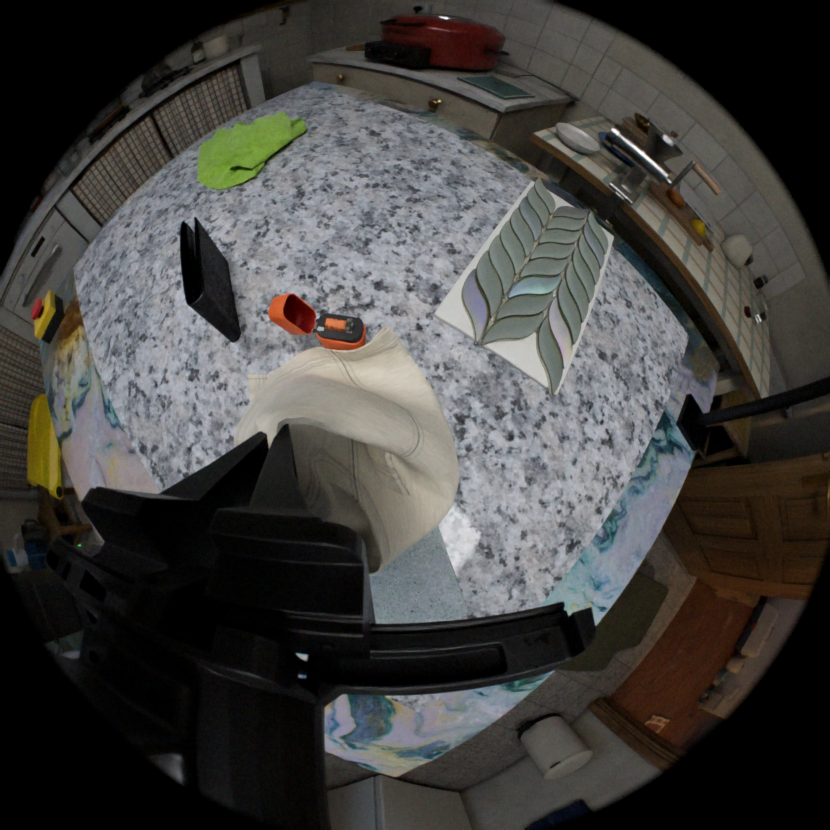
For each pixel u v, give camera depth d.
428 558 0.268
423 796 0.661
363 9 0.421
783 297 0.453
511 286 0.333
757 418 0.914
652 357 0.349
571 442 0.318
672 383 0.348
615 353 0.342
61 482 0.581
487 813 0.488
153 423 0.279
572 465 0.314
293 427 0.137
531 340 0.325
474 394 0.316
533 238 0.341
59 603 0.075
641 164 0.370
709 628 1.078
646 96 0.362
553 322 0.322
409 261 0.333
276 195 0.337
